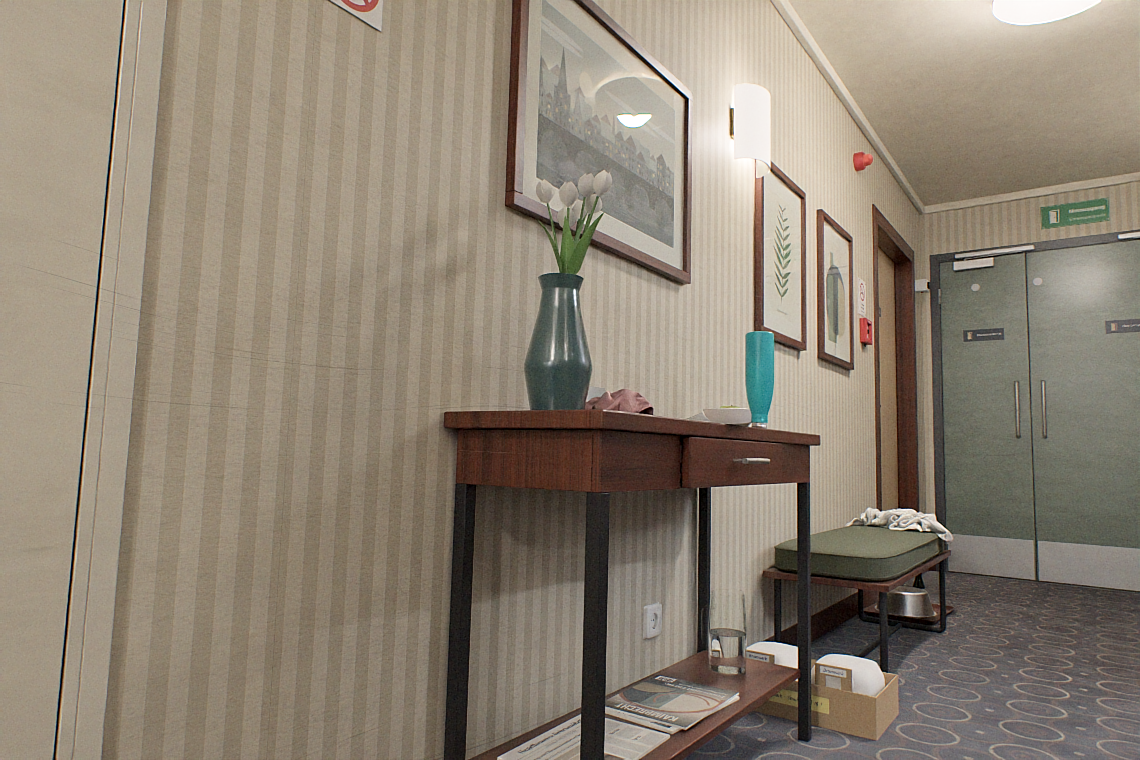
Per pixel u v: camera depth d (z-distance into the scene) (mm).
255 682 1016
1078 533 4498
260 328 1041
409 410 1262
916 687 2378
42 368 817
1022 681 2477
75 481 839
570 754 1322
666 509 2000
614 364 1809
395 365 1240
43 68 828
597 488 1147
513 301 1500
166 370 933
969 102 3678
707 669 1895
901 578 2393
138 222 905
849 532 2906
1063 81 3452
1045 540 4593
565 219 1380
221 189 1001
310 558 1094
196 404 963
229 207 1010
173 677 927
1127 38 3092
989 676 2525
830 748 1855
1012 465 4736
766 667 1928
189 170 966
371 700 1175
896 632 3138
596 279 1756
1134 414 4393
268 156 1061
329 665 1114
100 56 877
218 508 982
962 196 4974
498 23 1493
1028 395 4721
